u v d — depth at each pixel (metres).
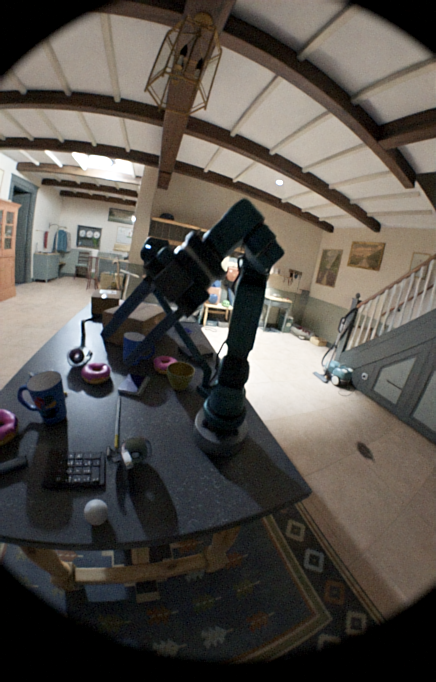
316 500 1.036
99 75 1.075
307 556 0.698
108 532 0.232
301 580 0.583
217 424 0.453
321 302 4.795
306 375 2.841
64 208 5.317
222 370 0.442
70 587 0.336
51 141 2.040
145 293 0.242
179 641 0.310
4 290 2.717
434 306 2.439
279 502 0.360
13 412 0.363
